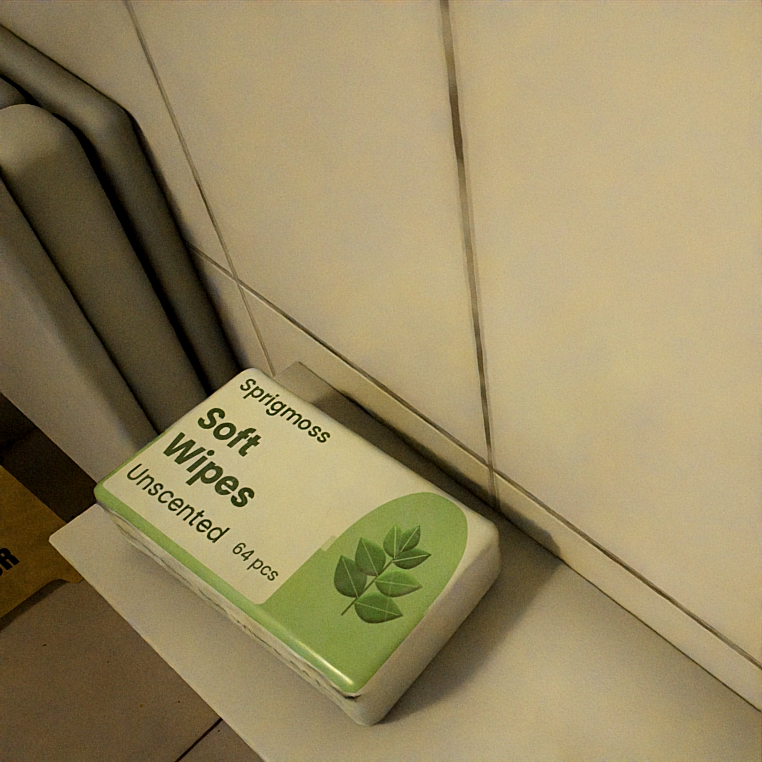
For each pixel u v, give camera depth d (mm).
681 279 249
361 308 404
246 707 377
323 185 353
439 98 269
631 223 248
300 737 371
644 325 274
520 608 418
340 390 493
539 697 391
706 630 382
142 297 497
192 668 385
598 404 321
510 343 335
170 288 509
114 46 399
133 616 398
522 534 445
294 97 324
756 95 195
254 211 414
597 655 407
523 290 306
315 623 355
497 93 250
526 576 430
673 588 377
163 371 536
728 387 266
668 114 214
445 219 310
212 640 394
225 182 415
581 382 319
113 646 1484
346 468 405
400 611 362
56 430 750
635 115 221
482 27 237
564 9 215
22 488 1424
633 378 296
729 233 226
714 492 308
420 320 373
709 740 386
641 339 279
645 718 390
